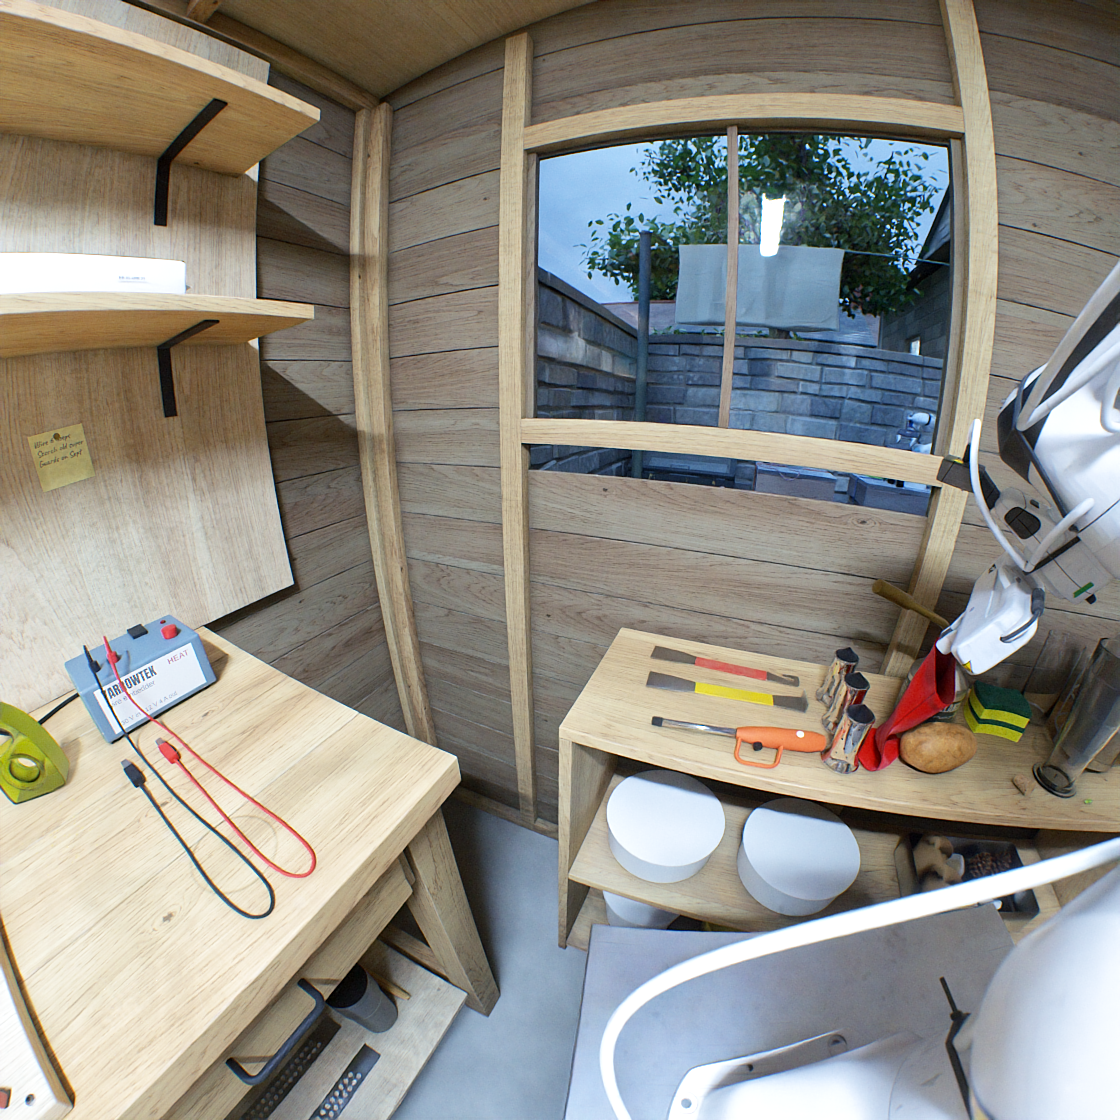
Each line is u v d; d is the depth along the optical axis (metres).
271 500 0.695
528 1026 0.653
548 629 0.914
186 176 0.387
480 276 0.704
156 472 0.492
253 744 0.378
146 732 0.361
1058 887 0.443
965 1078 0.071
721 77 0.430
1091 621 0.462
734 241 0.527
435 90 0.584
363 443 0.891
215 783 0.321
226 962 0.179
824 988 0.248
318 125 0.558
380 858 0.297
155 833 0.254
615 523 0.771
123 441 0.436
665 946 0.308
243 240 0.513
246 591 0.671
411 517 0.963
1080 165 0.258
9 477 0.299
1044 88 0.231
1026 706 0.435
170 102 0.248
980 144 0.311
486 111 0.576
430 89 0.586
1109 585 0.433
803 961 0.276
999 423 0.239
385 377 0.844
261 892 0.235
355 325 0.795
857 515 0.601
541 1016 0.676
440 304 0.755
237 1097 0.154
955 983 0.214
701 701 0.596
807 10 0.327
